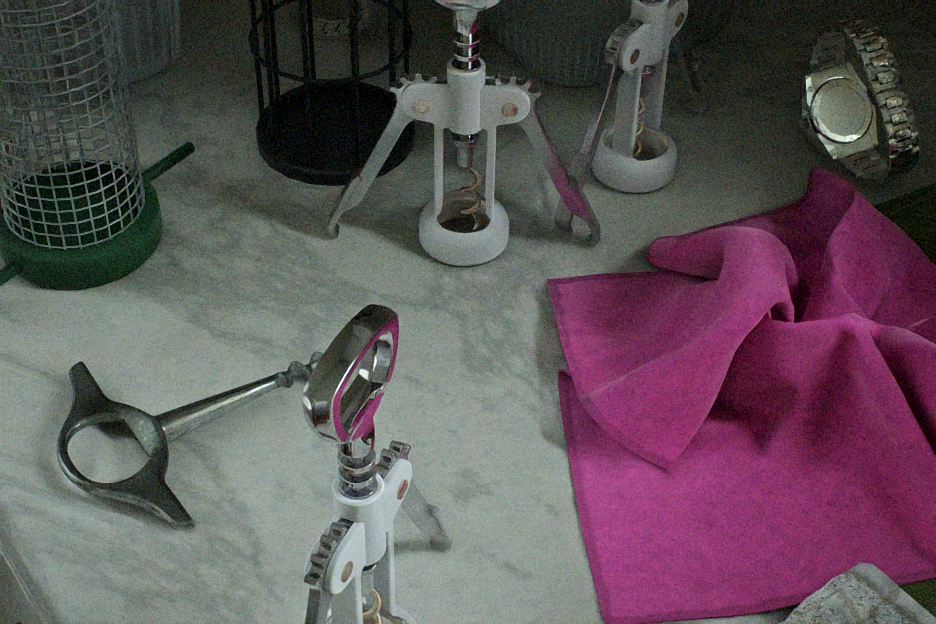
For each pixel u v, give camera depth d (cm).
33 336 71.5
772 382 65.4
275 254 75.7
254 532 63.5
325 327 72.1
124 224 75.3
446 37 89.1
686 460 65.9
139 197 74.1
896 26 90.5
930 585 61.5
